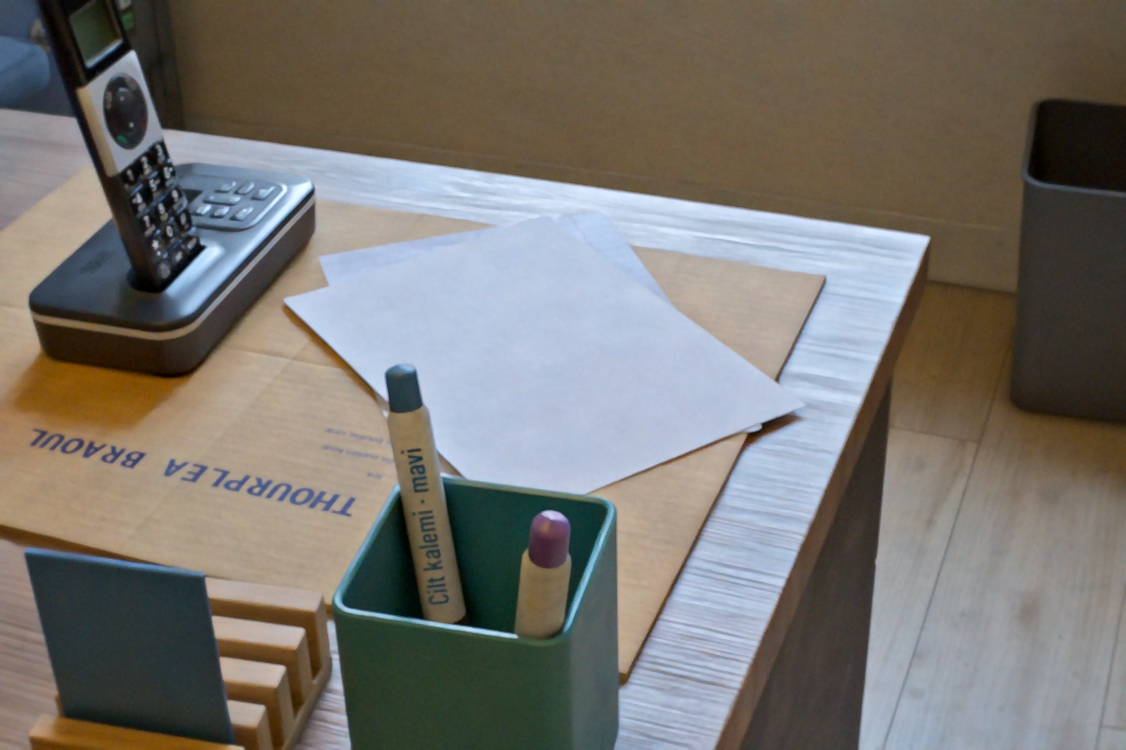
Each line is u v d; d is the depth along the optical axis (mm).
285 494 724
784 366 798
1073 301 1994
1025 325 2035
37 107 2199
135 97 788
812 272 868
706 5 2287
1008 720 1664
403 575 579
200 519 712
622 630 647
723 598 665
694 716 612
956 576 1847
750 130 2356
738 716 625
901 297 846
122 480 736
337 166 986
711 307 837
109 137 770
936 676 1720
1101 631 1764
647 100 2389
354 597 535
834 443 747
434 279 866
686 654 639
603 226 908
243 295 835
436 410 769
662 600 660
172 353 791
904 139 2281
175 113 2505
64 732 565
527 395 777
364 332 826
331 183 969
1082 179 2154
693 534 693
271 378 798
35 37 2158
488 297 850
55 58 753
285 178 898
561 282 859
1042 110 2118
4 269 894
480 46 2439
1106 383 2039
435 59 2475
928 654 1747
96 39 770
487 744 529
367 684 529
